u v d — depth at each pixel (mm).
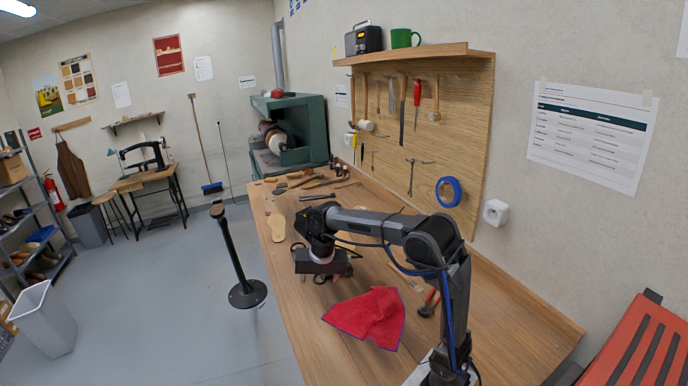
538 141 589
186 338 1612
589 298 509
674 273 314
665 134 305
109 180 2758
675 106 277
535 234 654
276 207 1444
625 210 408
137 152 2817
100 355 1367
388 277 905
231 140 3295
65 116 2232
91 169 2601
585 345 517
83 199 2660
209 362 1452
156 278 2197
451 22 731
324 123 1982
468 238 903
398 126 1154
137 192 2983
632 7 288
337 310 783
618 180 414
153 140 2859
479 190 809
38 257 1956
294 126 2407
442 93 852
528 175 643
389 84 1070
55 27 1808
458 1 675
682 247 299
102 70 2271
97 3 1757
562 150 531
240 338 1642
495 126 709
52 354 1231
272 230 1225
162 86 2675
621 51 339
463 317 416
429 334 675
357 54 1163
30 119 2013
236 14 2700
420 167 1081
